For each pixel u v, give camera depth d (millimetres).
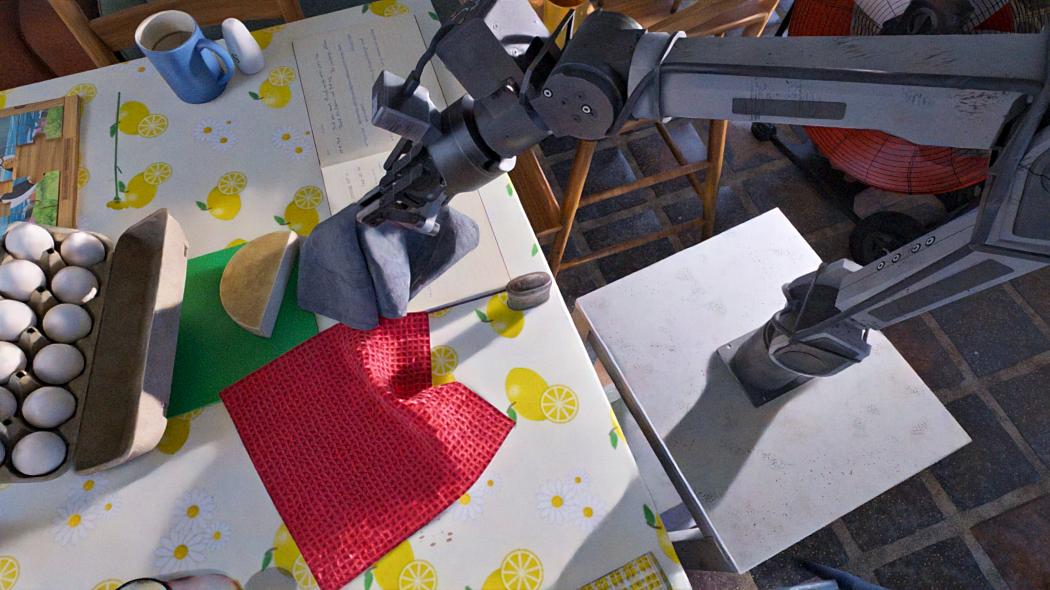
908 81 277
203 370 648
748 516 584
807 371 535
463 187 494
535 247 716
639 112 380
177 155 785
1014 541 1262
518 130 449
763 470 604
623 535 573
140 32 757
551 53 421
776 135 1750
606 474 598
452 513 584
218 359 653
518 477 598
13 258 647
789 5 1992
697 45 358
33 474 566
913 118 301
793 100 324
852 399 635
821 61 317
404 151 551
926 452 610
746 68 314
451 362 653
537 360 653
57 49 1168
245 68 834
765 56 333
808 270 704
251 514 586
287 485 594
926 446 612
